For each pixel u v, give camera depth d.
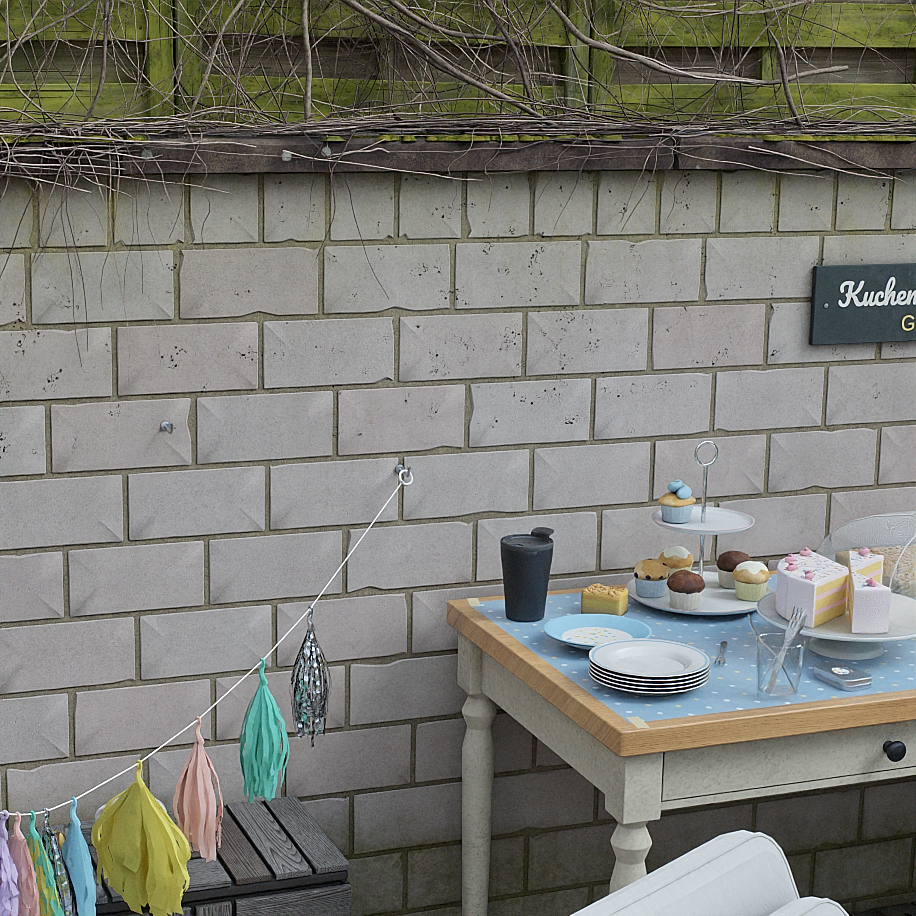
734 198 3.634
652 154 3.515
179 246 3.280
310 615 3.270
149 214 3.248
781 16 3.692
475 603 3.536
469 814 3.587
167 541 3.378
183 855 2.945
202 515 3.388
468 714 3.545
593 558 3.682
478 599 3.563
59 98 3.246
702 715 2.979
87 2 3.186
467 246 3.463
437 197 3.424
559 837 3.781
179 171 3.211
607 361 3.609
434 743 3.641
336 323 3.405
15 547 3.281
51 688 3.354
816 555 3.374
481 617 3.454
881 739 3.123
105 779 3.423
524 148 3.421
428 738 3.634
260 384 3.381
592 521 3.665
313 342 3.397
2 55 3.227
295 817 3.411
